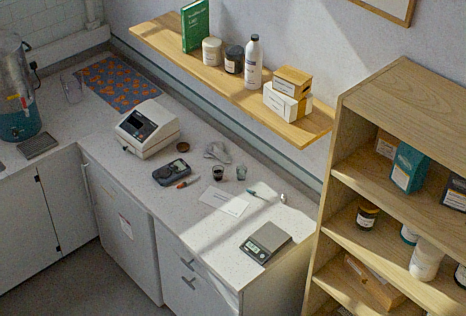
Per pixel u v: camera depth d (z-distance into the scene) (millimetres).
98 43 3563
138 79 3476
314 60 2361
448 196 1879
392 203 1923
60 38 3415
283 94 2319
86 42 3497
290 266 2707
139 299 3444
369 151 2102
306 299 2590
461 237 1825
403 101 1822
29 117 3008
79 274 3564
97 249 3701
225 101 2989
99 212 3359
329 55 2285
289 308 2992
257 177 2906
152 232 2916
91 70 3534
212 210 2746
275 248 2547
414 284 2058
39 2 3203
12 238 3161
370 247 2172
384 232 2224
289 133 2289
